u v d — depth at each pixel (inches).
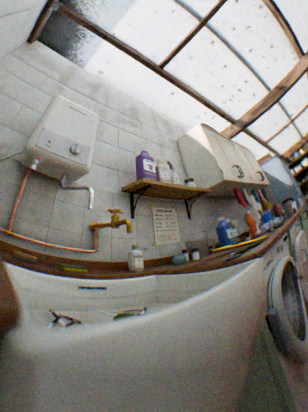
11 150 25.04
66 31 58.14
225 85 66.82
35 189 21.70
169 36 58.14
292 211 19.93
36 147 21.46
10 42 41.62
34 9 43.32
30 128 31.75
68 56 62.71
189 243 24.24
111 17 55.67
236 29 55.52
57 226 17.90
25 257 7.77
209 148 47.87
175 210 32.93
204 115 74.78
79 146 26.44
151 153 48.64
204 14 53.84
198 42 58.68
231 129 69.20
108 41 54.87
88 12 54.98
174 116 75.18
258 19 52.98
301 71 51.39
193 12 53.77
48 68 51.86
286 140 88.28
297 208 24.24
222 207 41.22
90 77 63.61
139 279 8.79
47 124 26.06
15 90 36.56
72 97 48.36
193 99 70.46
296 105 72.50
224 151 51.36
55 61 57.35
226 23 54.77
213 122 76.99
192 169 47.57
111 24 56.81
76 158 24.10
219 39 57.72
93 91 57.65
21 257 7.65
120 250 18.24
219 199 44.45
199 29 54.63
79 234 18.41
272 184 63.09
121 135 47.88
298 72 52.64
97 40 59.62
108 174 34.03
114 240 20.01
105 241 19.12
